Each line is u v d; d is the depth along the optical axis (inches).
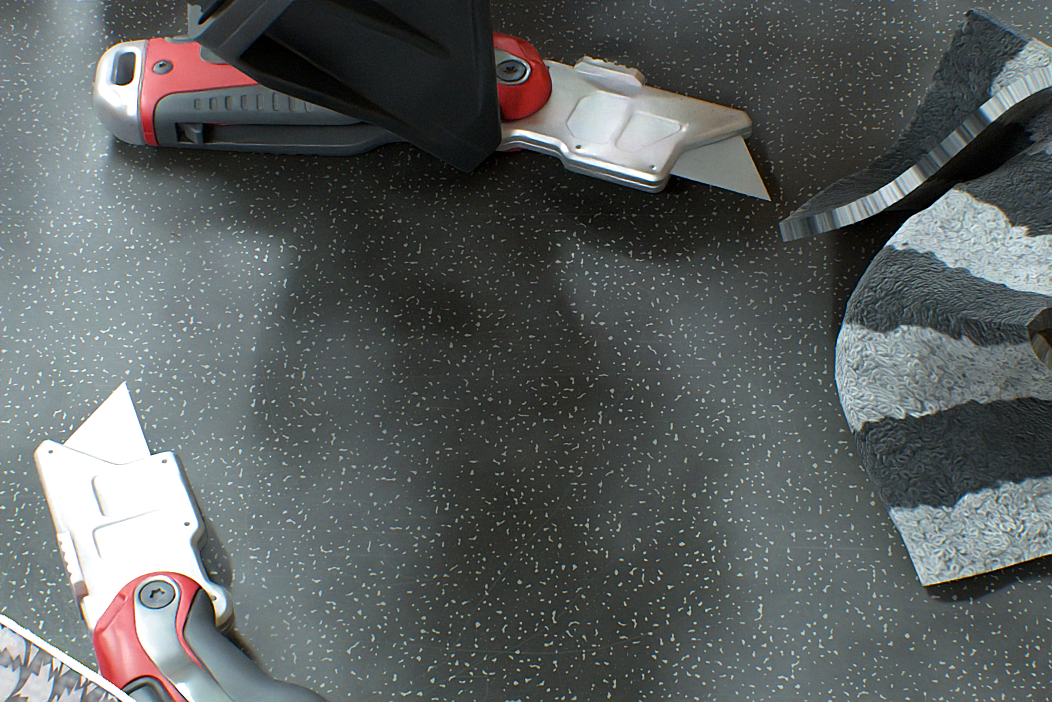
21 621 22.03
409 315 24.16
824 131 25.53
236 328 24.14
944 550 21.66
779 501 22.55
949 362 21.42
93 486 22.28
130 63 25.79
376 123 24.17
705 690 21.29
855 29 26.50
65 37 26.94
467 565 22.24
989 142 22.91
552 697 21.31
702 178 24.56
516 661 21.56
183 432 23.34
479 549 22.34
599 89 25.23
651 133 24.83
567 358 23.73
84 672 19.32
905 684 21.24
